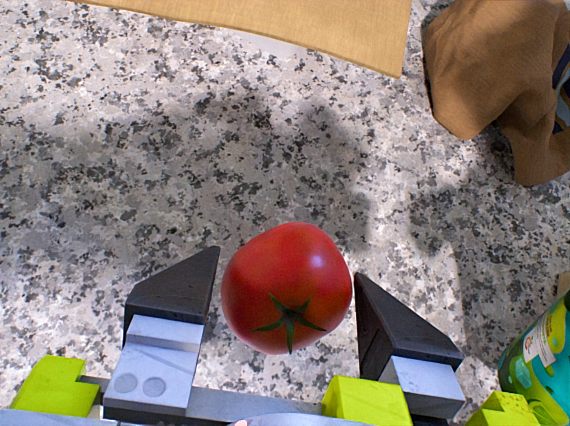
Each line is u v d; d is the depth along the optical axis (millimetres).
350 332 321
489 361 328
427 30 391
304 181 352
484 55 339
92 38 365
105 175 332
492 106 338
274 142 359
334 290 178
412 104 388
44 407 117
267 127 362
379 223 350
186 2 308
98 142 339
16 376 285
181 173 340
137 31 373
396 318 163
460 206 364
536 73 320
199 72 369
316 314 178
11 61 350
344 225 345
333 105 377
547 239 365
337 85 383
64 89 349
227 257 326
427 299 336
